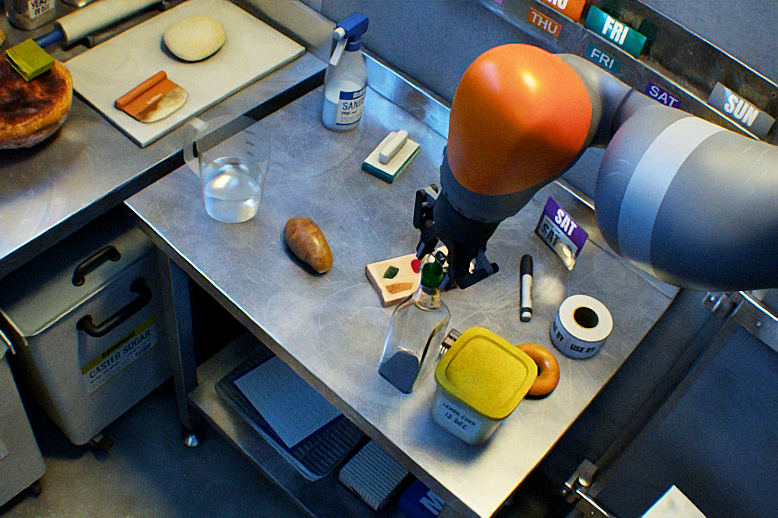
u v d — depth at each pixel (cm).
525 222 146.0
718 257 57.8
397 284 130.7
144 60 161.0
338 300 129.3
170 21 170.5
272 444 177.7
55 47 162.9
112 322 156.9
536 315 132.9
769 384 124.0
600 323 127.2
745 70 108.3
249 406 182.8
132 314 160.1
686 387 137.7
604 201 63.5
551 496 203.5
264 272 130.7
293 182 144.2
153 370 195.2
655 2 112.9
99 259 152.6
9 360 185.3
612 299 137.4
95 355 168.6
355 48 141.3
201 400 182.7
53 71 142.4
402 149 150.4
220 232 134.7
